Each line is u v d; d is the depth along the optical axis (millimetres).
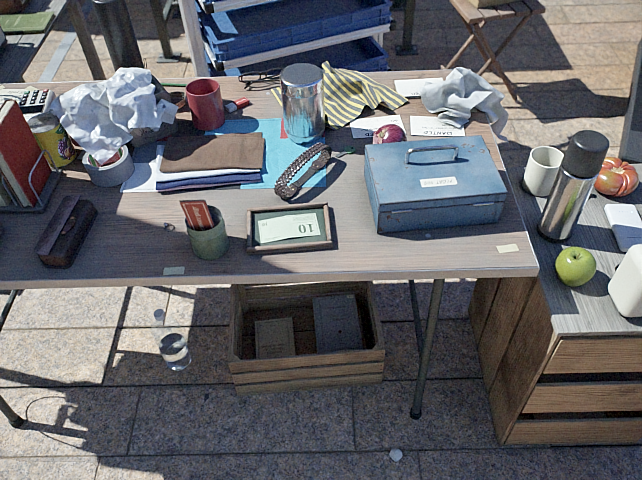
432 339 1368
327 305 1780
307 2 1991
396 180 1109
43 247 1084
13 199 1193
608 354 1195
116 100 1218
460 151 1162
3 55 1934
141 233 1157
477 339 1771
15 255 1128
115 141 1266
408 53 2983
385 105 1402
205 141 1334
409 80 1486
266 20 1912
